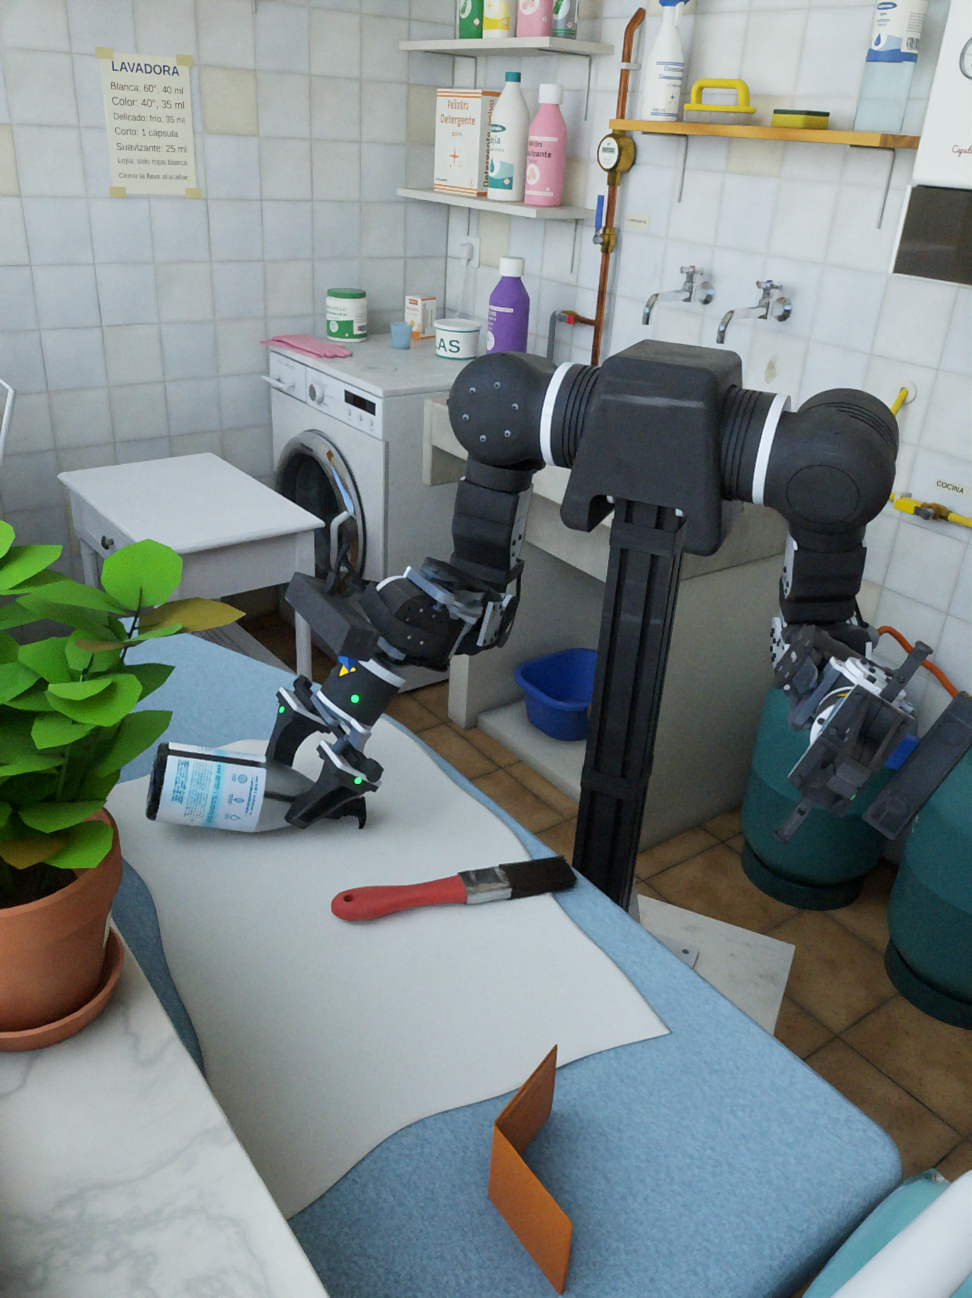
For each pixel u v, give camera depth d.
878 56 1.767
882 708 0.696
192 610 0.502
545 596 2.658
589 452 0.921
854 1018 1.874
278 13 2.543
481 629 0.998
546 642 2.731
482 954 0.768
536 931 0.792
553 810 2.392
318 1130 0.626
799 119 1.914
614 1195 0.601
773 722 2.027
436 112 2.768
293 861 0.849
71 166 2.406
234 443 2.931
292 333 2.902
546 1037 0.701
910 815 0.789
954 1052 1.816
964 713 0.765
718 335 2.102
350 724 0.869
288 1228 0.456
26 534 2.684
